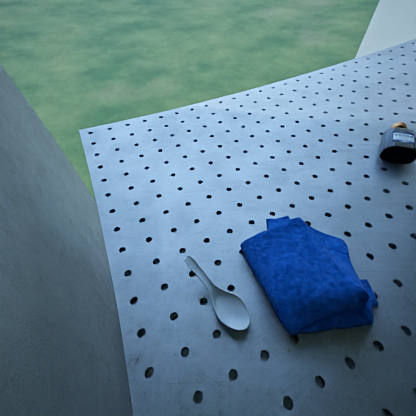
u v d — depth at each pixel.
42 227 0.661
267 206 0.521
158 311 0.390
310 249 0.392
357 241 0.465
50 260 0.639
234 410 0.318
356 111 0.742
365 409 0.321
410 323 0.379
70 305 0.663
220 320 0.366
